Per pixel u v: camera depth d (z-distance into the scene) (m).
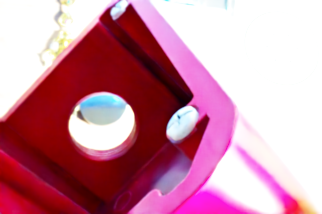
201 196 0.076
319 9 0.596
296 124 0.553
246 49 0.568
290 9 0.590
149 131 0.193
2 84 0.523
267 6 0.587
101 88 0.185
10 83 0.524
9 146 0.189
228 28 0.572
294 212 0.086
